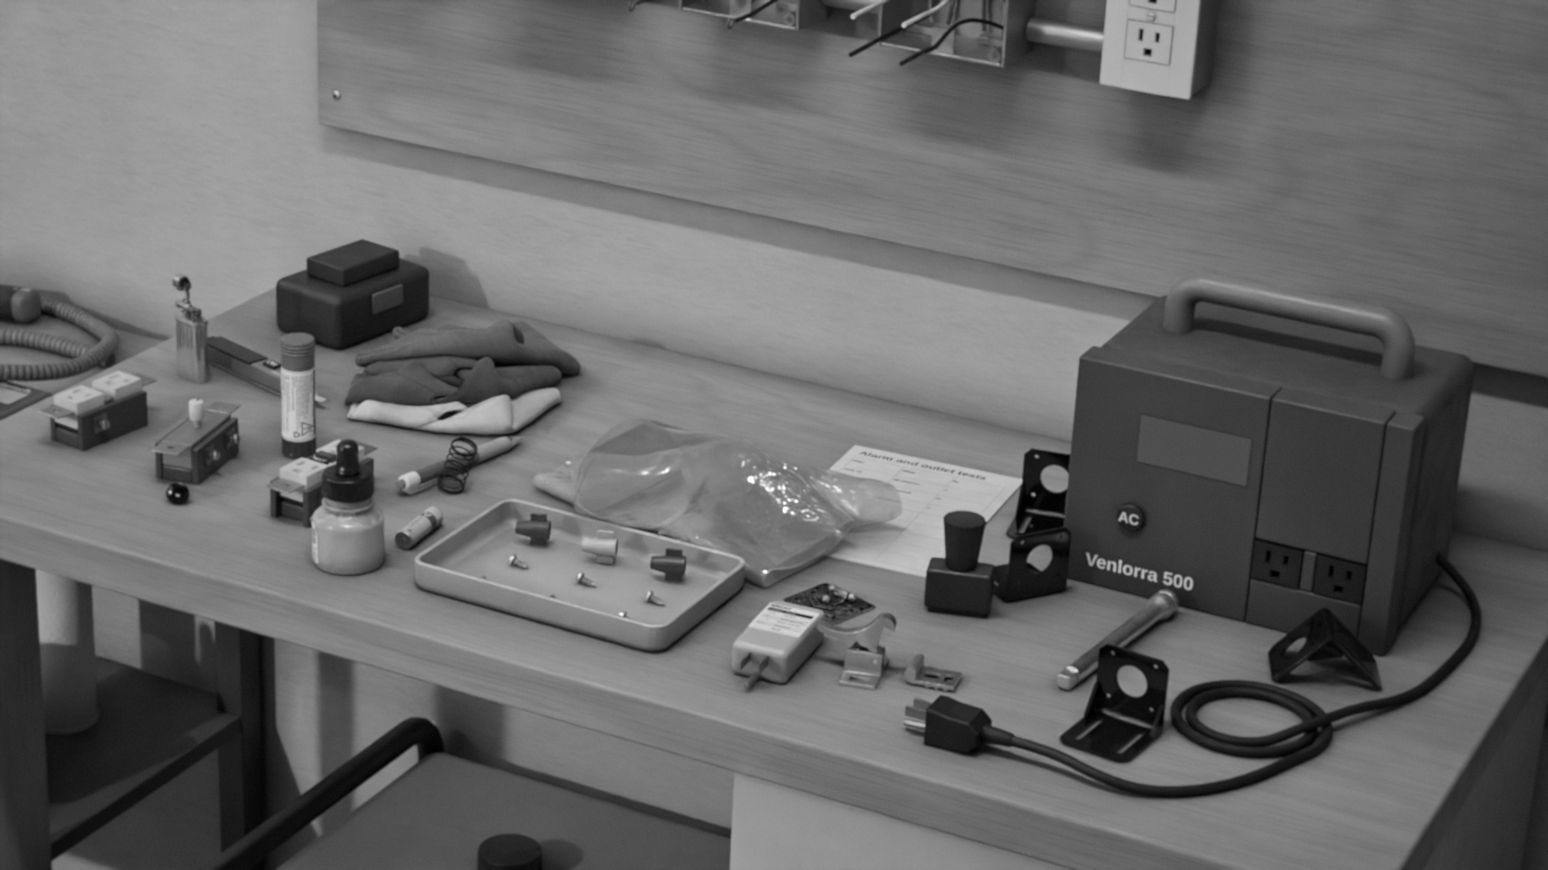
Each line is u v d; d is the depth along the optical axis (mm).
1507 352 2205
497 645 2041
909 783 1908
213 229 2744
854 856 1981
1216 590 2126
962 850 1940
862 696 1998
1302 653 2036
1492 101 2149
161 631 2939
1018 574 2128
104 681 2924
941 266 2417
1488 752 2012
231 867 2514
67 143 2788
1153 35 2194
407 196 2633
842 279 2462
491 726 2789
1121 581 2158
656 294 2549
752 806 2005
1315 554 2082
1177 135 2266
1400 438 2025
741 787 2004
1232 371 2103
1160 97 2262
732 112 2434
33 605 2371
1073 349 2388
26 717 2394
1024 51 2281
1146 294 2321
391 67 2571
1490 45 2136
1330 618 2054
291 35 2632
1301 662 2031
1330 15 2182
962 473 2342
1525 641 2118
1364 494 2050
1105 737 1955
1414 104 2175
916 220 2390
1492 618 2150
